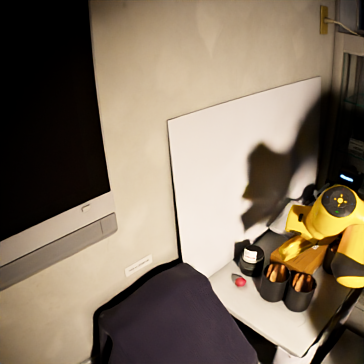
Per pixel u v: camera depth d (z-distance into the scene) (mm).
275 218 1233
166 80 698
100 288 790
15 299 621
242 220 1071
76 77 454
